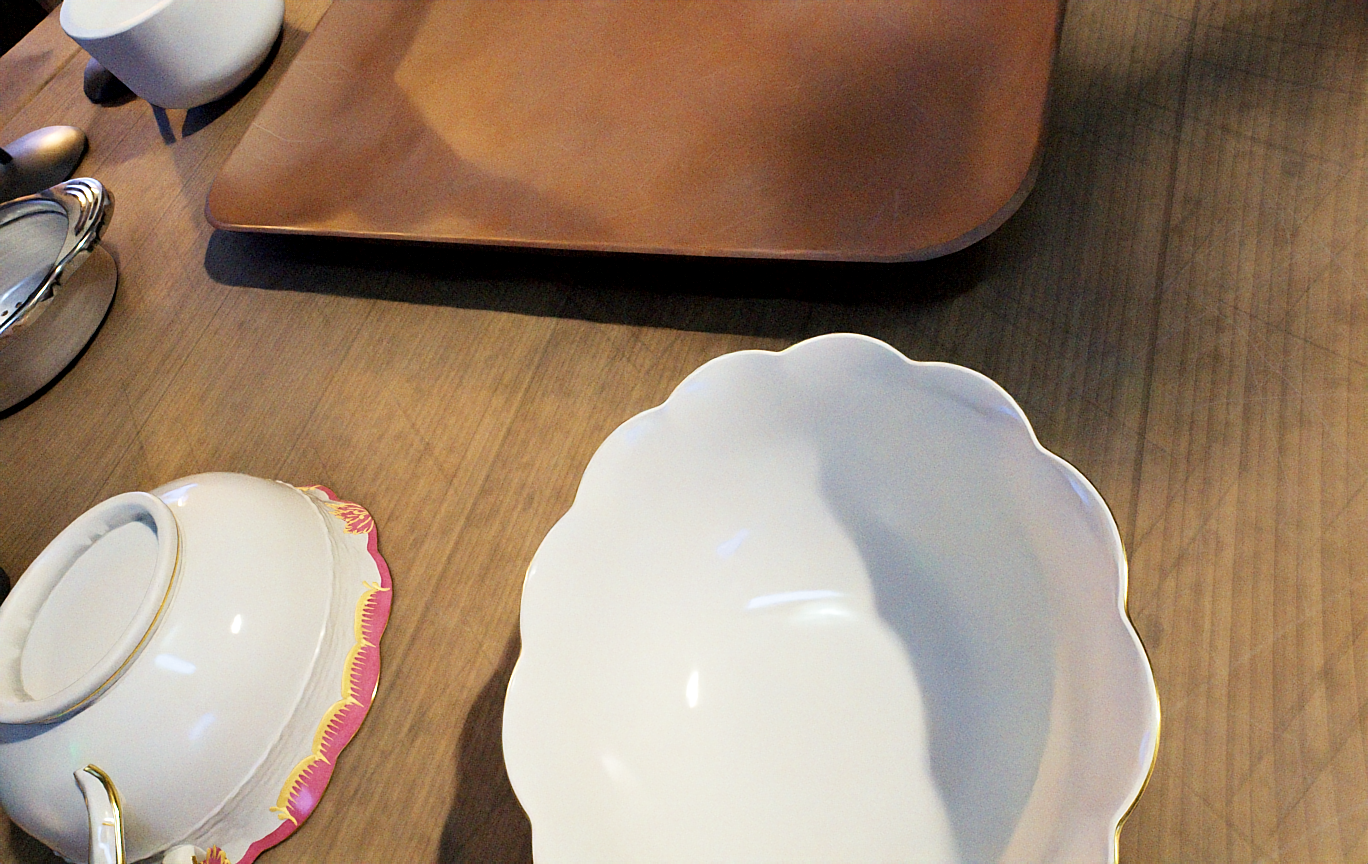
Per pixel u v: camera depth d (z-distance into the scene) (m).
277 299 0.321
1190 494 0.170
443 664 0.213
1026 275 0.208
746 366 0.163
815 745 0.163
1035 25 0.230
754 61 0.282
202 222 0.372
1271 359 0.177
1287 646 0.152
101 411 0.326
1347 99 0.202
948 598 0.161
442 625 0.219
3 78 0.537
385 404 0.270
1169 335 0.188
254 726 0.195
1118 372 0.188
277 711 0.198
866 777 0.157
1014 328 0.202
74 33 0.385
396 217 0.313
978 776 0.145
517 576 0.218
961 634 0.158
